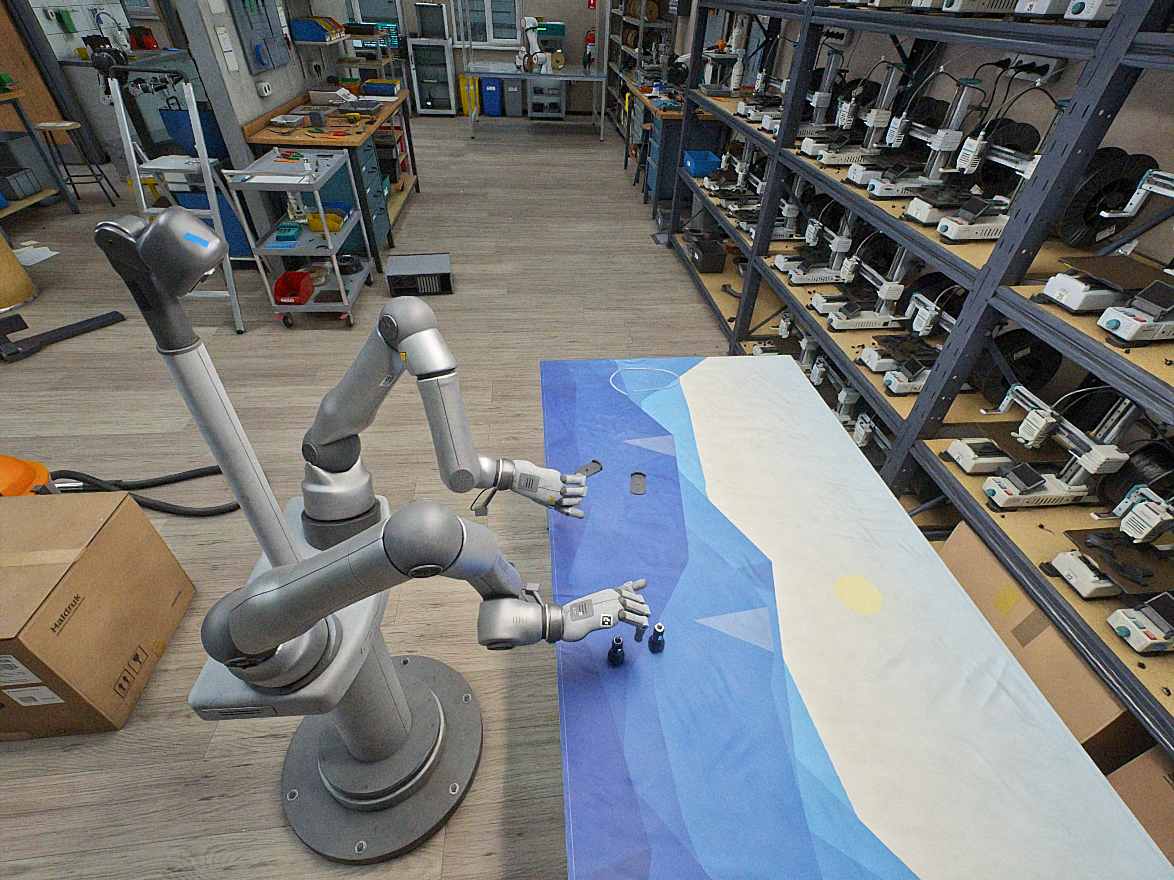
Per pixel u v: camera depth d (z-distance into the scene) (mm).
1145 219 1728
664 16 7287
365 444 2685
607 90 9417
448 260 4052
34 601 1411
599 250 4775
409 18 8599
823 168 2404
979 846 831
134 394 2925
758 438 1560
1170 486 1435
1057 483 1580
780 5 2649
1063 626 1329
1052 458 1614
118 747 1619
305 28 4347
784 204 3067
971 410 1947
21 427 2688
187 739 1640
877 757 918
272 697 936
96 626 1575
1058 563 1384
